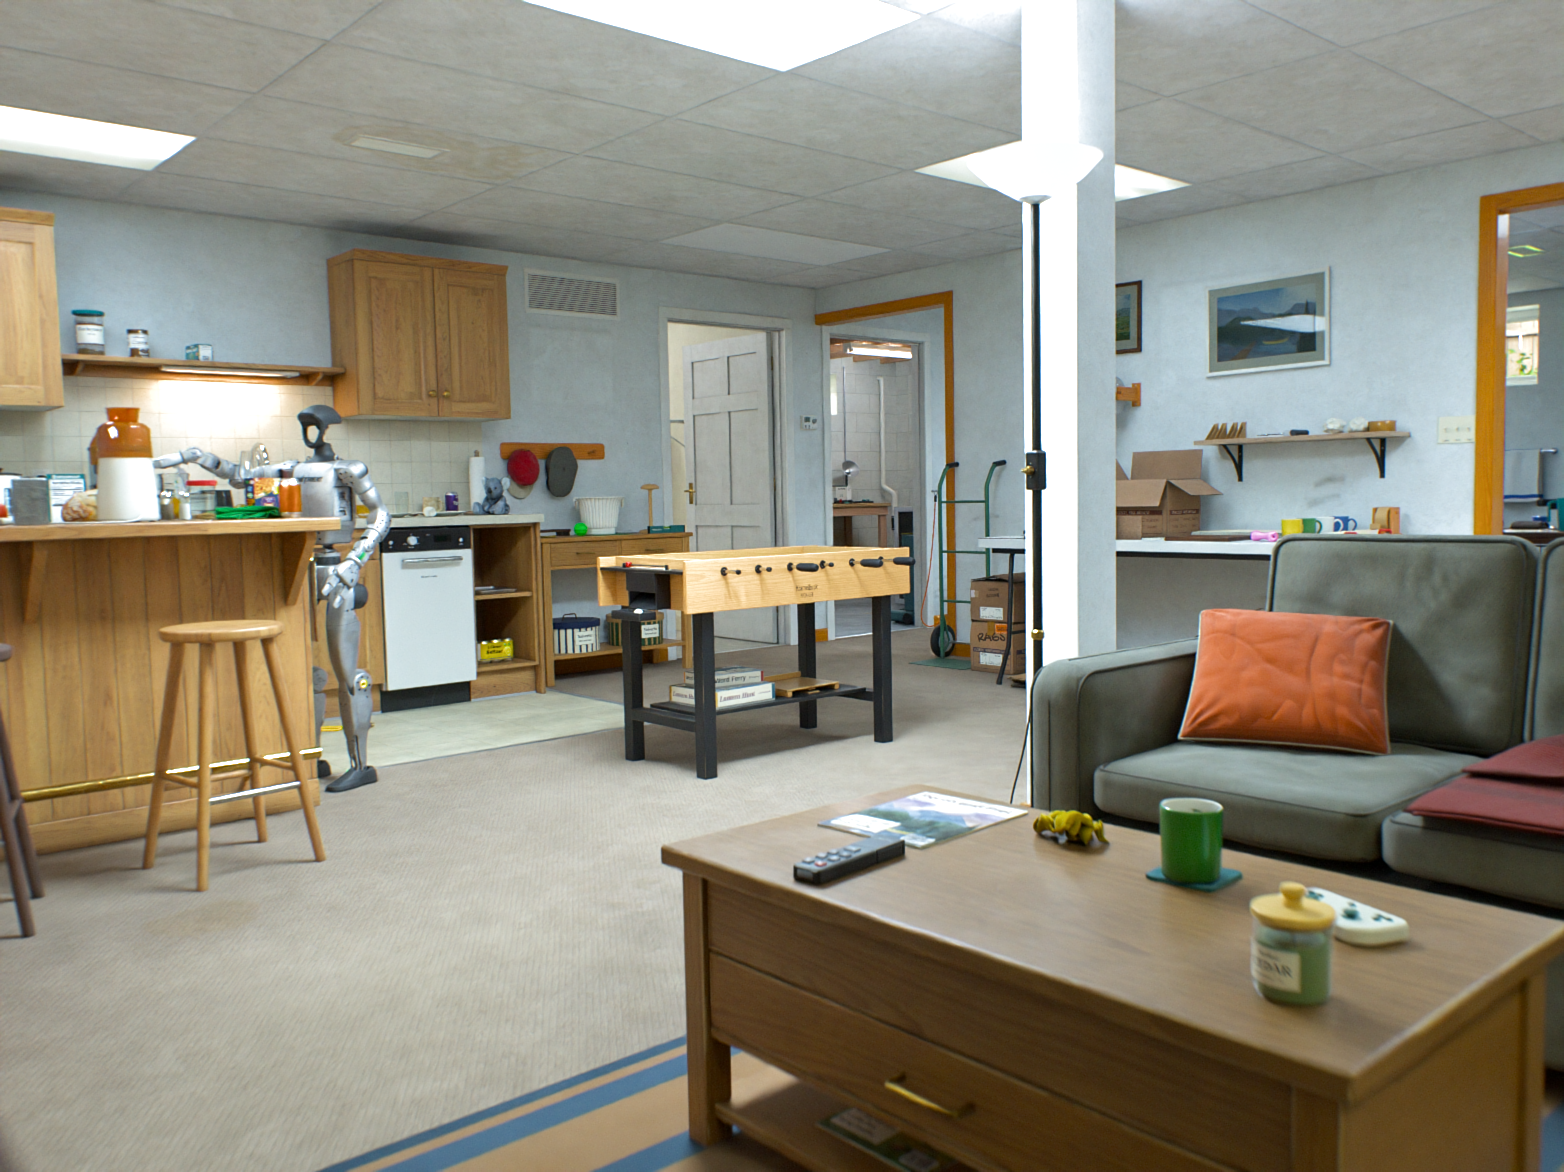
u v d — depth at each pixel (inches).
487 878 129.88
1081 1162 54.72
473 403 250.35
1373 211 219.85
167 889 128.36
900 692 245.10
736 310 309.79
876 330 341.10
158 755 134.84
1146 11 140.52
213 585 153.36
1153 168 209.92
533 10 136.67
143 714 148.76
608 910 119.02
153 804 135.16
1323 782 92.19
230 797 130.43
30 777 141.32
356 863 136.25
